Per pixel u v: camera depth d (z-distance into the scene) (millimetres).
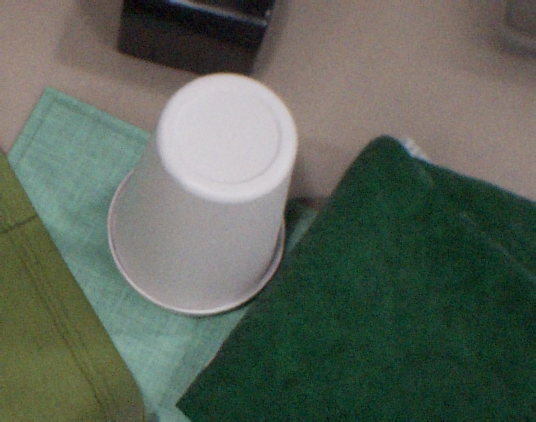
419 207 479
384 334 468
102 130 551
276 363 469
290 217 536
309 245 476
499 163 545
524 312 474
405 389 466
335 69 562
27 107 557
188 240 439
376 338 467
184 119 413
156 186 425
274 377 469
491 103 556
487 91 558
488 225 493
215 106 415
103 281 526
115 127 551
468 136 550
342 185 485
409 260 478
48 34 570
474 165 545
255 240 445
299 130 552
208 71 551
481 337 474
